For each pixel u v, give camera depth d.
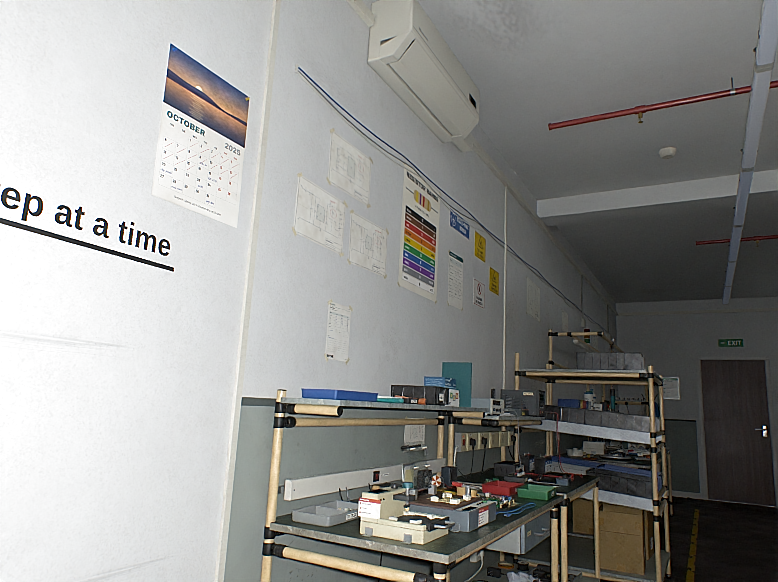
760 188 4.087
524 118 3.534
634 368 3.624
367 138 2.374
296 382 1.877
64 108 1.227
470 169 3.460
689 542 5.191
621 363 3.664
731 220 5.140
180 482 1.445
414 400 2.151
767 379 7.977
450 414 2.769
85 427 1.232
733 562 4.532
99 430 1.260
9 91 1.129
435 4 2.573
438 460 2.647
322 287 2.035
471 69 3.051
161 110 1.452
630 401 7.047
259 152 1.764
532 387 4.455
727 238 5.650
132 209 1.362
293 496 1.714
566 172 4.293
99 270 1.279
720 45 2.756
